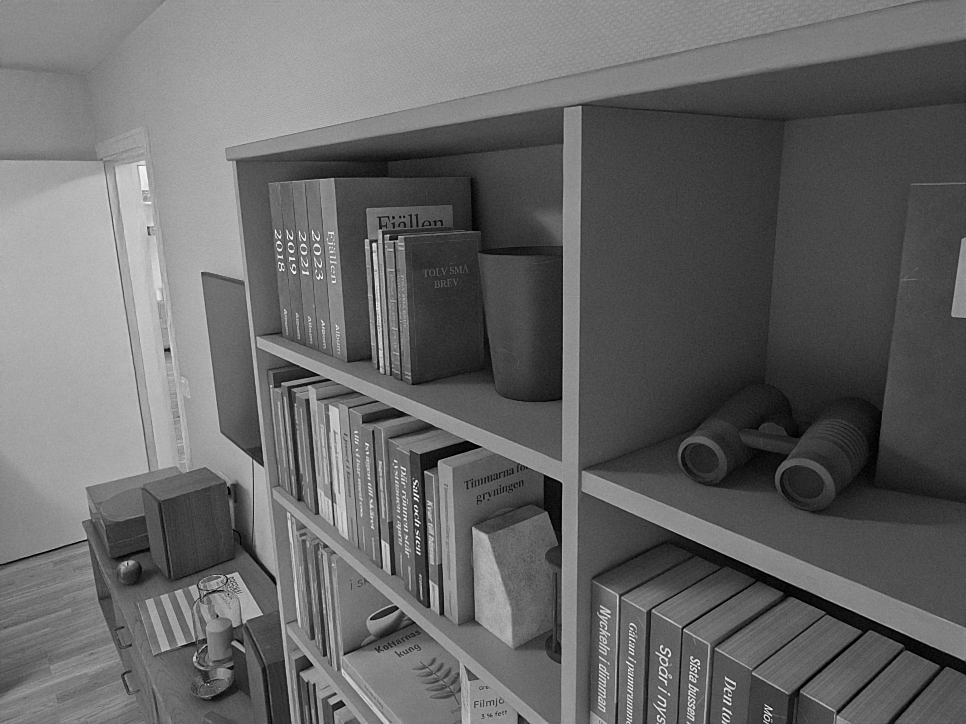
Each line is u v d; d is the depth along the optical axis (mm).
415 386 869
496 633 832
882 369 658
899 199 622
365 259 990
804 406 727
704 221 641
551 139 860
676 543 707
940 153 591
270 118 1781
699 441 546
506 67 1039
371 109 1372
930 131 594
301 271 1079
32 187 3399
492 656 800
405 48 1243
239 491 2589
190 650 1969
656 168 587
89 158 3688
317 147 896
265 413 1250
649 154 579
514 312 760
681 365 658
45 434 3616
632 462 609
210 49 2053
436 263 864
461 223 1081
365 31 1342
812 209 686
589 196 544
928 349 505
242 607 2158
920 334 505
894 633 690
